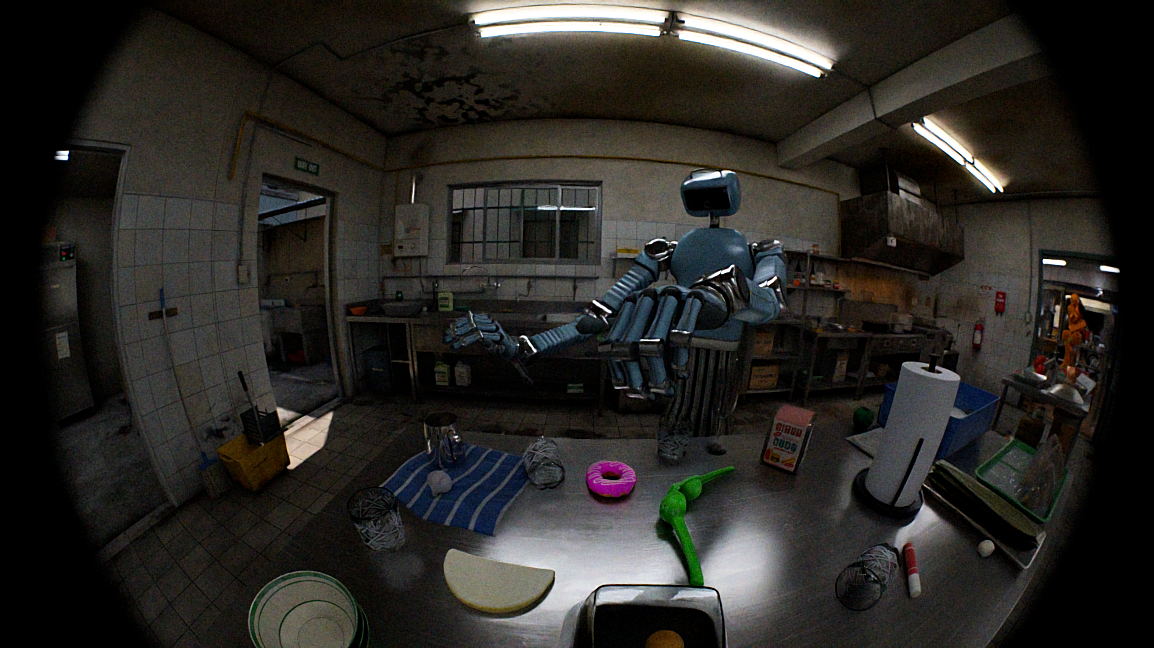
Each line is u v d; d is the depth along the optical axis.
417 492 0.500
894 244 2.100
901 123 1.196
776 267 0.672
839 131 1.737
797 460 0.540
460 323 0.596
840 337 2.452
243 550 0.629
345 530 0.358
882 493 0.365
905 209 2.029
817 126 1.998
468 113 2.546
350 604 0.184
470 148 2.829
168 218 0.656
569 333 0.900
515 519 0.467
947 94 0.641
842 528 0.352
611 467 0.595
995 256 1.683
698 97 2.145
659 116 2.602
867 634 0.140
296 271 3.521
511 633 0.249
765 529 0.406
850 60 1.081
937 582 0.139
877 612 0.164
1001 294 1.614
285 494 1.114
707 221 2.906
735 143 2.753
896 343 2.426
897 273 2.896
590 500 0.528
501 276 3.008
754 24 1.121
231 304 1.234
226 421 1.123
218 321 1.126
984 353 1.941
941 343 2.419
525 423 2.429
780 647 0.184
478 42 1.502
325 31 0.969
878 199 2.161
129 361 0.439
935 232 2.037
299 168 1.680
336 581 0.201
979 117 0.689
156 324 0.645
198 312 0.963
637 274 1.006
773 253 0.752
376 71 1.582
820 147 2.076
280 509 0.993
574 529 0.451
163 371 0.680
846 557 0.287
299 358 3.302
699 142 2.770
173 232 0.712
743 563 0.343
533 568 0.349
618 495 0.525
